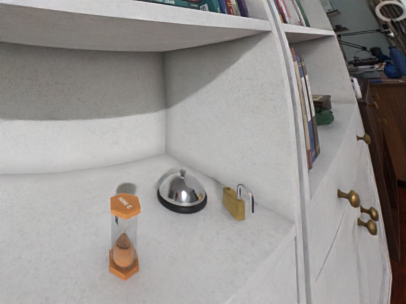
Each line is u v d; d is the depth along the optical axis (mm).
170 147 329
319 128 268
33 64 352
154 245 91
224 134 231
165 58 462
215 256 69
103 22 150
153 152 330
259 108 198
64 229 113
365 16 1482
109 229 116
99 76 389
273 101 183
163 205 153
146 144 337
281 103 172
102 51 421
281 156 137
